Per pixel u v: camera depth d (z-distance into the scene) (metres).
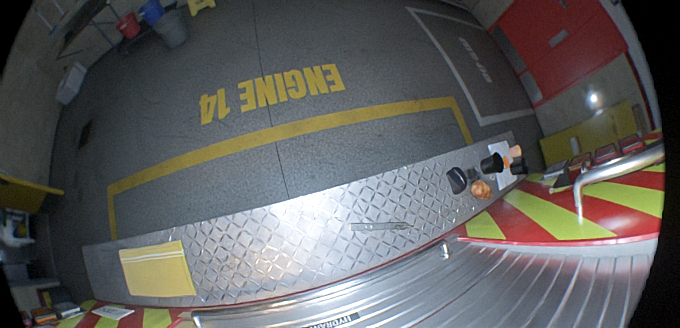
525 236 0.270
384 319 0.286
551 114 1.425
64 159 0.803
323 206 0.556
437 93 1.407
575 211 0.179
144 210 0.946
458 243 0.468
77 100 0.963
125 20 0.899
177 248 0.467
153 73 1.165
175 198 1.003
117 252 0.412
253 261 0.498
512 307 0.151
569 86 0.954
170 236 0.474
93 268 0.352
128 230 0.887
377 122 1.265
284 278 0.498
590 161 0.234
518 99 1.677
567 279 0.098
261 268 0.496
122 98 1.078
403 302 0.322
